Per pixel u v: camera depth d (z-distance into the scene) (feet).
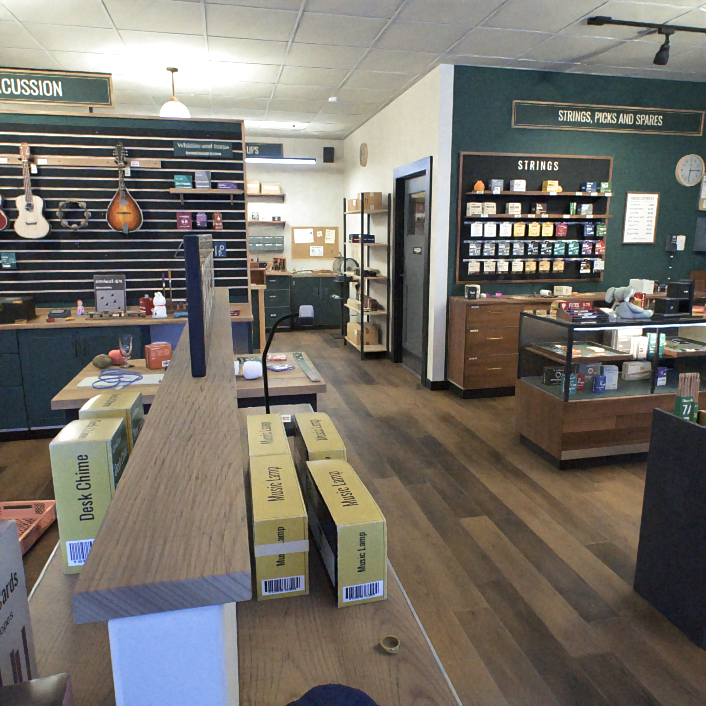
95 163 13.862
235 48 14.614
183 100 20.302
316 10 12.126
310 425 3.079
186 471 0.948
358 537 2.041
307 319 3.545
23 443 13.303
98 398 2.778
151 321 13.383
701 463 6.589
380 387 18.144
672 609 7.139
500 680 6.241
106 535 0.747
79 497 2.231
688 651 6.674
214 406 1.306
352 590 2.077
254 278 21.936
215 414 1.248
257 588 2.108
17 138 13.449
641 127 17.602
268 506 2.161
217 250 14.821
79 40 14.008
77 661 1.821
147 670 0.663
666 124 17.775
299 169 28.567
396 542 9.032
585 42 14.172
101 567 0.676
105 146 13.905
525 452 12.748
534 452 12.719
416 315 19.791
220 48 14.613
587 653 6.642
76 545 2.267
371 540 2.058
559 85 16.784
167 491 0.875
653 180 18.112
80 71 16.634
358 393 17.463
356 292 27.514
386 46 14.458
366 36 13.730
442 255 17.006
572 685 6.172
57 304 14.419
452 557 8.613
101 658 1.834
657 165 18.039
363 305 21.572
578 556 8.639
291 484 2.351
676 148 18.072
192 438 1.101
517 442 13.359
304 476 2.889
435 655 1.847
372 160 23.485
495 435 13.823
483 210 16.576
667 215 18.480
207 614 0.667
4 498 10.538
